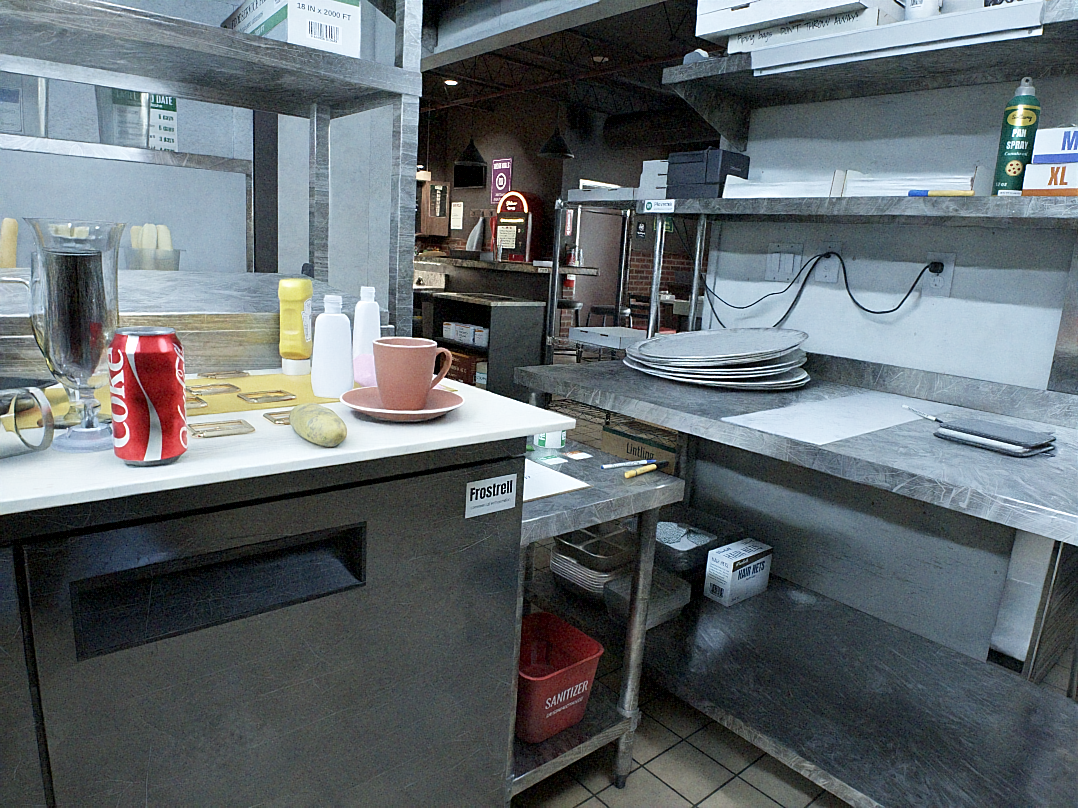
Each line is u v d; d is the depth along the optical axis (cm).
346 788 90.3
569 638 153.5
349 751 89.5
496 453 96.2
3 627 61.7
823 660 168.2
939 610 183.5
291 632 80.8
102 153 154.6
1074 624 223.1
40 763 65.8
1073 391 155.5
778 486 218.3
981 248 168.8
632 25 591.4
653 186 267.2
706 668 162.3
